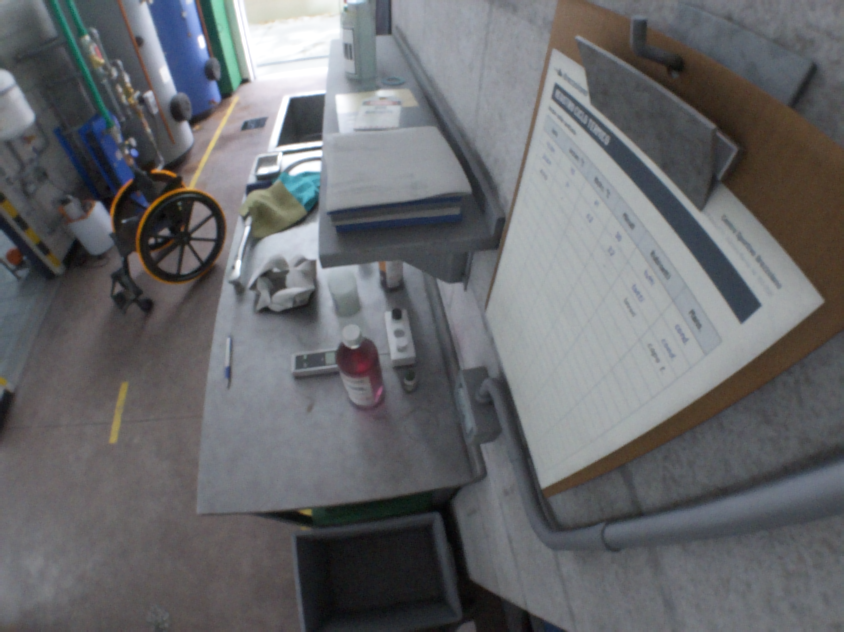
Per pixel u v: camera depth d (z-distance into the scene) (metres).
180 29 2.660
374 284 0.976
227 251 2.269
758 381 0.103
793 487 0.089
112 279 1.906
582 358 0.229
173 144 2.634
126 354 1.766
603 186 0.181
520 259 0.311
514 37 0.298
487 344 0.552
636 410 0.176
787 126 0.077
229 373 0.794
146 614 1.036
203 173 2.847
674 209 0.134
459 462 0.711
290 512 1.002
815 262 0.078
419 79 0.712
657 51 0.107
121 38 1.825
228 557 1.240
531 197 0.270
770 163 0.087
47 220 1.929
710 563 0.148
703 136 0.095
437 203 0.411
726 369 0.117
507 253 0.339
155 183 2.780
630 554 0.224
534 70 0.279
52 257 1.982
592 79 0.155
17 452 1.329
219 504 0.624
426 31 0.628
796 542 0.101
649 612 0.195
